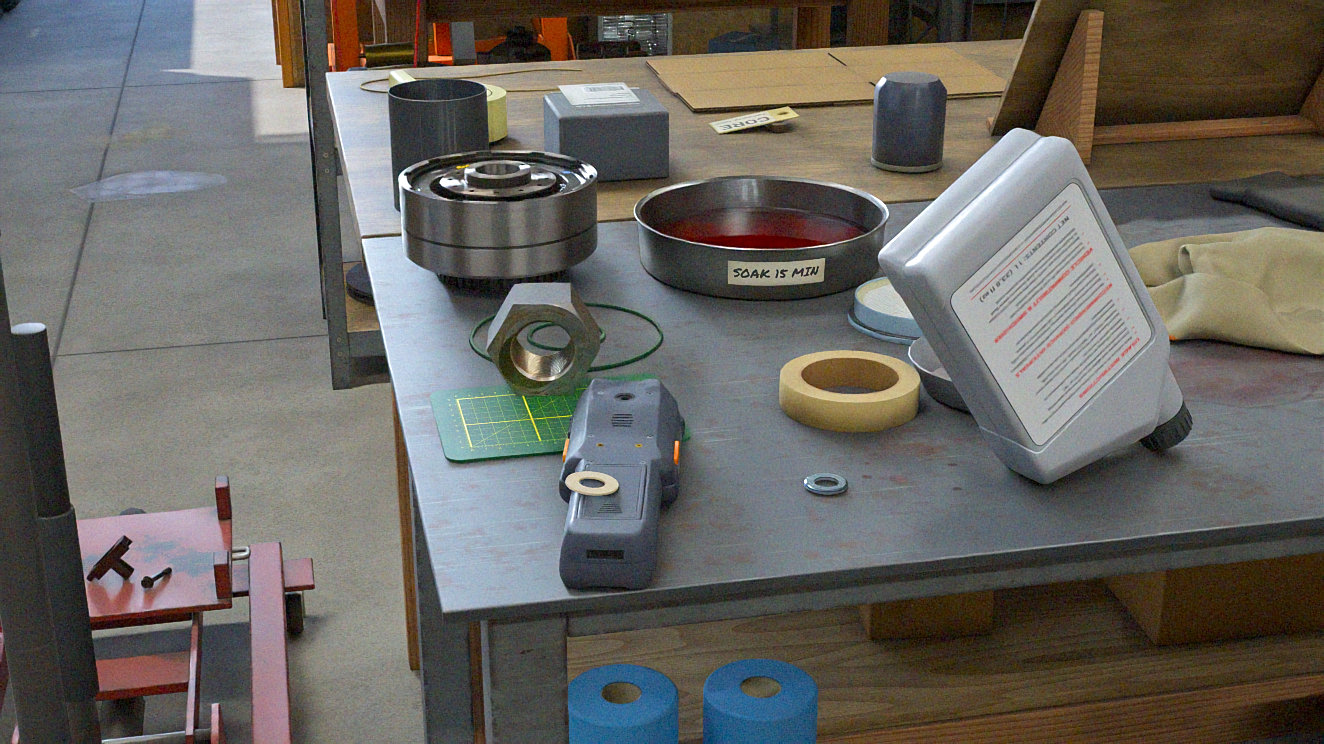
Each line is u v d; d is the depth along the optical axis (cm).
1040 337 117.7
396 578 291.0
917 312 117.9
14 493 106.9
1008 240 114.4
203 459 333.8
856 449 129.5
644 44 630.7
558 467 126.8
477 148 181.6
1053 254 116.4
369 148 207.4
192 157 531.5
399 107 179.2
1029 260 115.6
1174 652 227.1
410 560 258.1
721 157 203.4
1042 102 207.9
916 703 216.3
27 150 539.6
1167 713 222.3
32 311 408.5
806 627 233.2
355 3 559.6
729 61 246.9
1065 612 236.6
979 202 114.6
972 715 216.7
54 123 570.2
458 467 126.8
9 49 676.1
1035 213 114.8
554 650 114.0
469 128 180.1
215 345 388.3
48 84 621.4
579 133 191.2
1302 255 158.0
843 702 216.6
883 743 214.7
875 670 223.3
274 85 618.5
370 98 230.4
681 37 638.7
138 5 758.3
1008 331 116.3
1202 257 156.4
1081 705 219.3
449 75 242.6
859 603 118.2
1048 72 203.9
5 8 740.6
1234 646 228.4
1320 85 211.4
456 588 110.5
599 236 176.3
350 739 248.1
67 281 427.8
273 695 235.5
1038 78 204.4
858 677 221.8
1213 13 201.0
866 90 230.7
